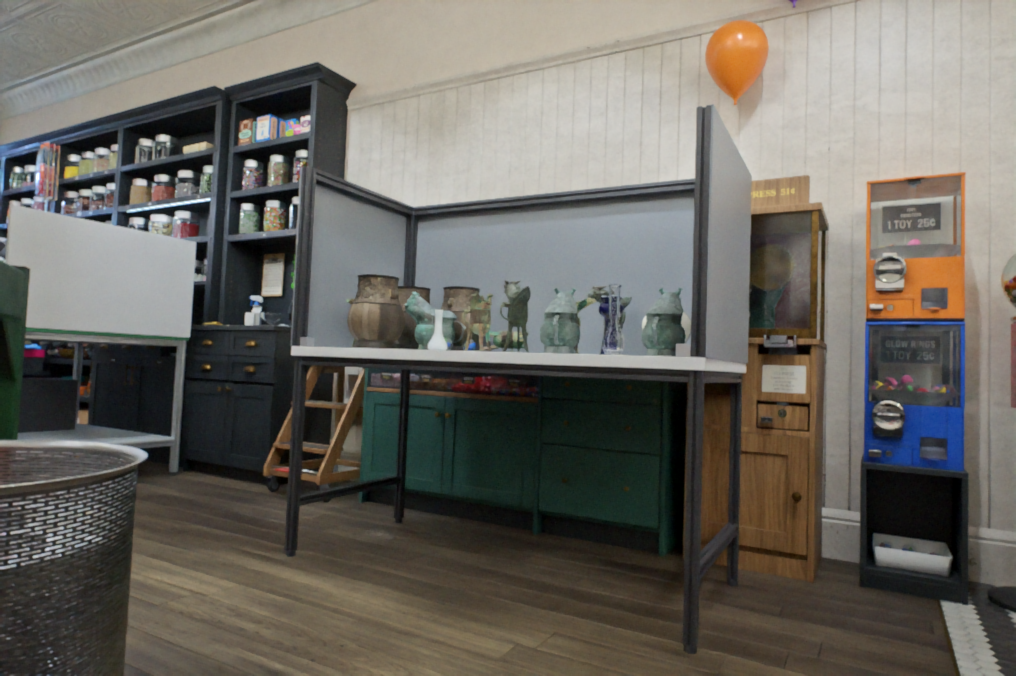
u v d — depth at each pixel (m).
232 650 1.632
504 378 3.307
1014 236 2.466
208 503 3.237
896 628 1.951
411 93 3.964
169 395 4.293
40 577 0.770
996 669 1.695
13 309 1.088
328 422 4.109
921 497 2.526
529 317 2.781
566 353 2.042
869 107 2.736
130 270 3.685
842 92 2.791
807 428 2.395
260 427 3.769
